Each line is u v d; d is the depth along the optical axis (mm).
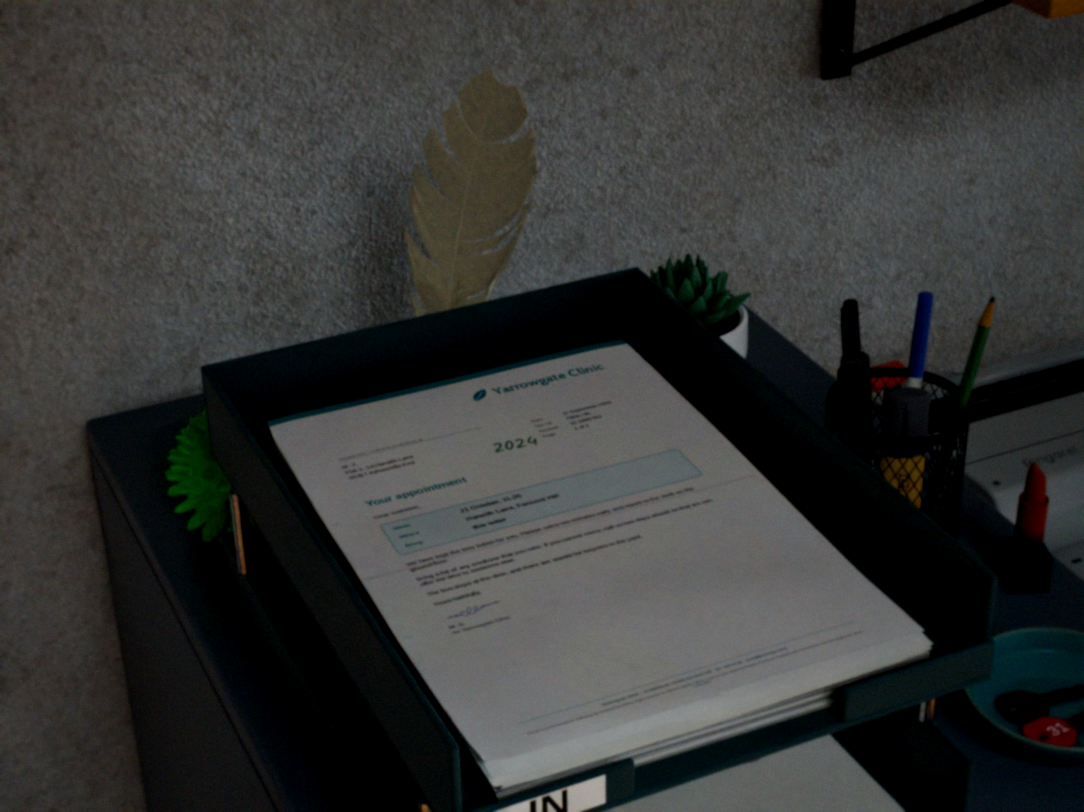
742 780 949
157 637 1202
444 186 1164
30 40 1159
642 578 894
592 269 1415
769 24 1383
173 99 1215
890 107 1465
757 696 821
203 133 1235
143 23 1184
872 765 962
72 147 1201
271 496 922
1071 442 1395
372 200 1310
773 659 835
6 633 1342
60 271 1236
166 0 1184
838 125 1452
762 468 1005
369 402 1026
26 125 1182
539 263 1392
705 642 848
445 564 907
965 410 1088
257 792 1012
